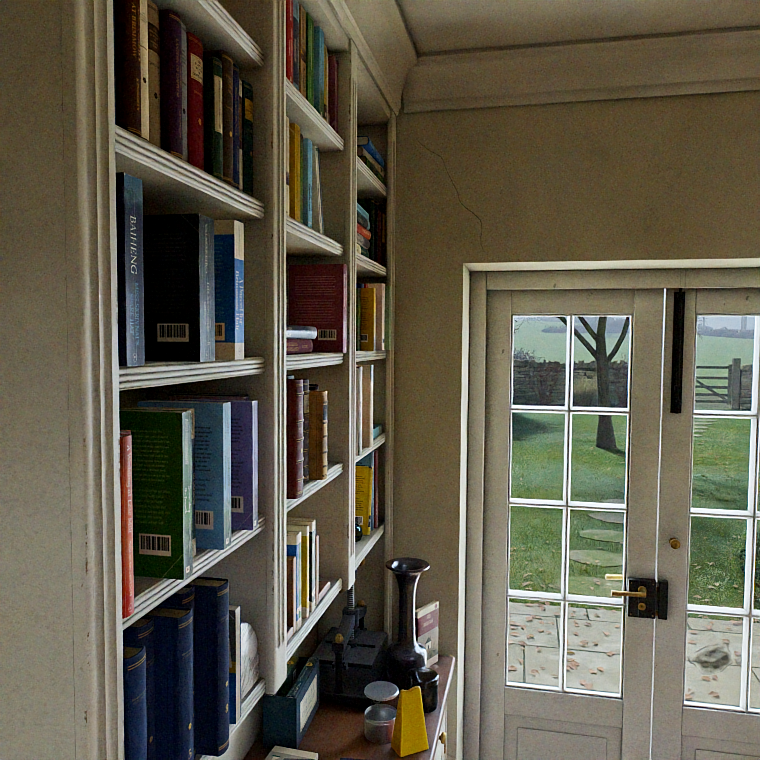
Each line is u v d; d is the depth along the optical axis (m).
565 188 2.046
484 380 2.387
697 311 2.267
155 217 0.851
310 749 1.660
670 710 2.354
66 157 0.619
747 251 1.952
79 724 0.649
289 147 1.273
